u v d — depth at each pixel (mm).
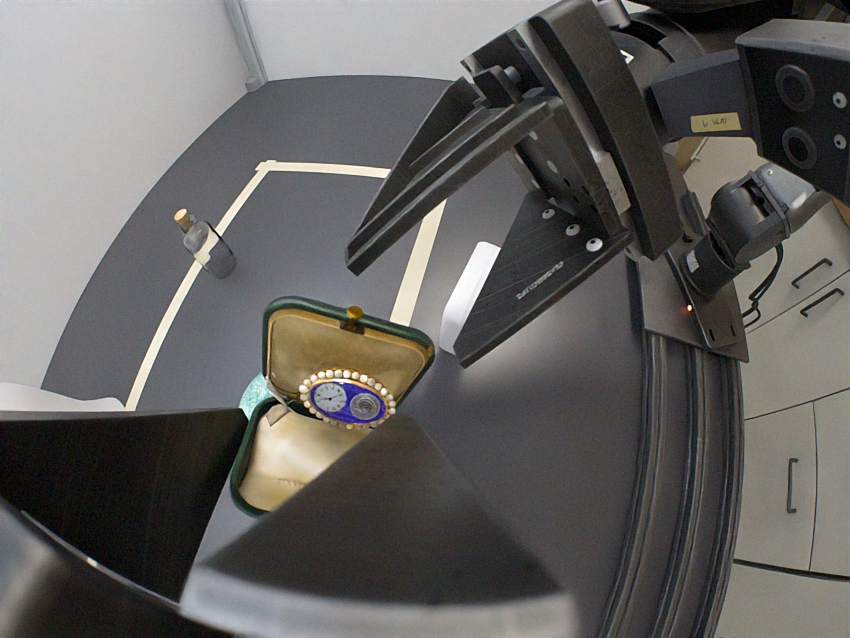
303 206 378
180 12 297
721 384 265
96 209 332
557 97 69
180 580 54
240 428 103
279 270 337
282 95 540
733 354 253
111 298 334
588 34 54
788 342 487
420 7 396
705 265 250
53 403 170
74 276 321
